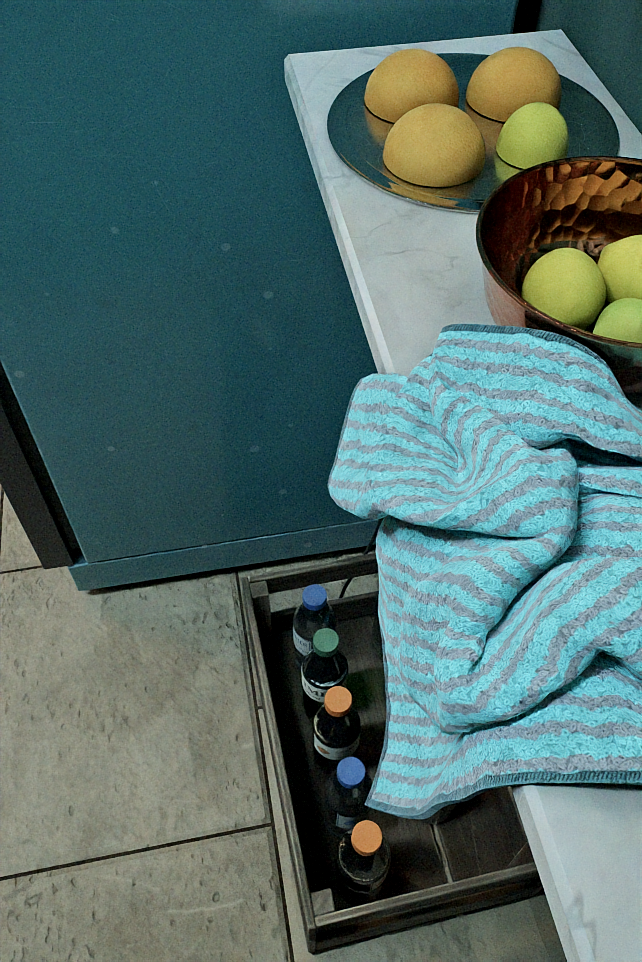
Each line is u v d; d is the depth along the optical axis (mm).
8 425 1034
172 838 1168
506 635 354
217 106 761
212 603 1392
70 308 910
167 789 1207
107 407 1042
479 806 1185
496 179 585
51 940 1091
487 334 424
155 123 763
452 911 1063
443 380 424
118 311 926
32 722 1267
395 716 518
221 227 864
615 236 516
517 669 336
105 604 1390
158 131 770
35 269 863
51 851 1156
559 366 401
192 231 861
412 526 421
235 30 712
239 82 748
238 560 1384
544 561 354
